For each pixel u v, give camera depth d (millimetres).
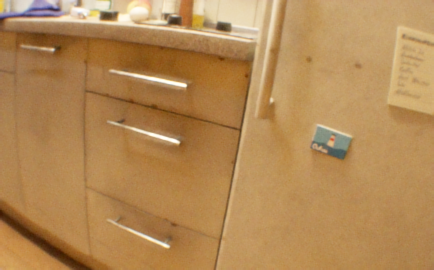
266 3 564
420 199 542
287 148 624
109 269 1098
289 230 668
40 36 845
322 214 631
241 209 697
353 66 536
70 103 858
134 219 878
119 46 748
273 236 686
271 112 617
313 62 562
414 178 539
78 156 899
